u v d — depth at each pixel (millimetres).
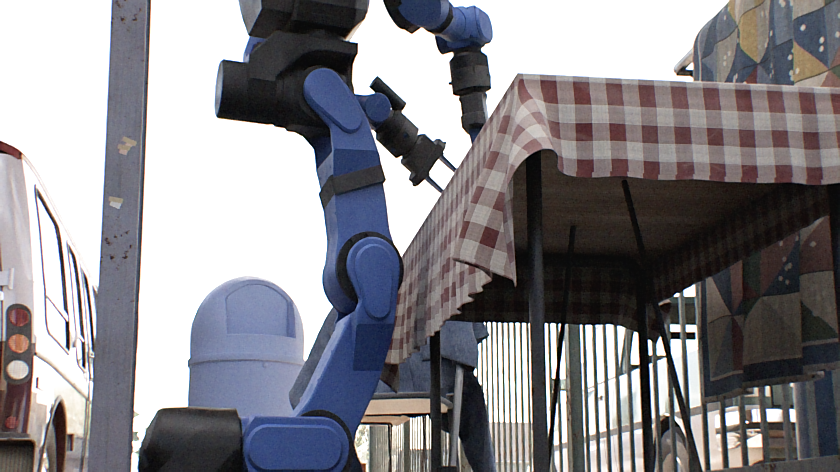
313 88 2475
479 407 3490
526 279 3008
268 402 4625
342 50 2536
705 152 1789
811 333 2267
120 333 4700
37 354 5793
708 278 2852
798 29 2389
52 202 6835
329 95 2484
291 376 4719
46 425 6099
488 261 1743
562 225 2595
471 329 3431
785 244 2506
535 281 1859
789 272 2489
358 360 2424
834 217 1963
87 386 7661
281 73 2487
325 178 2544
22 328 5748
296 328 4787
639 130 1783
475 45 2655
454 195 2253
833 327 2242
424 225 2606
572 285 3024
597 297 3032
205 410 2336
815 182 1808
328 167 2517
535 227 1876
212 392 4625
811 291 2282
